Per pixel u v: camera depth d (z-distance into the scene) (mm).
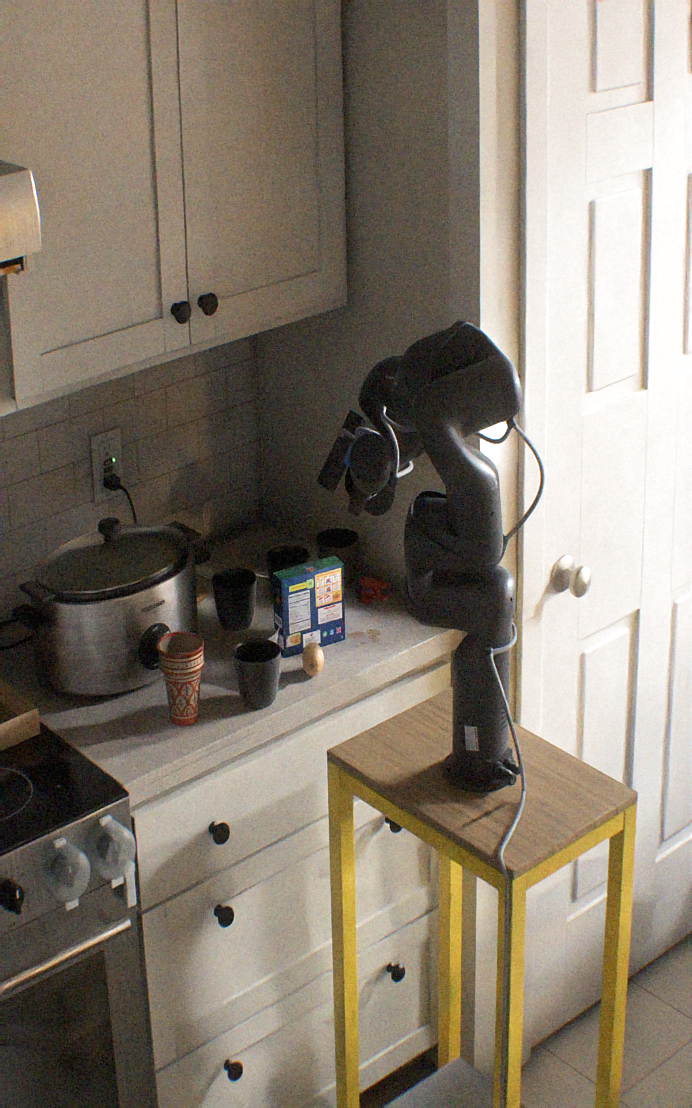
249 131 3081
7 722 2933
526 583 3312
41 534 3361
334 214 3248
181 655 2940
